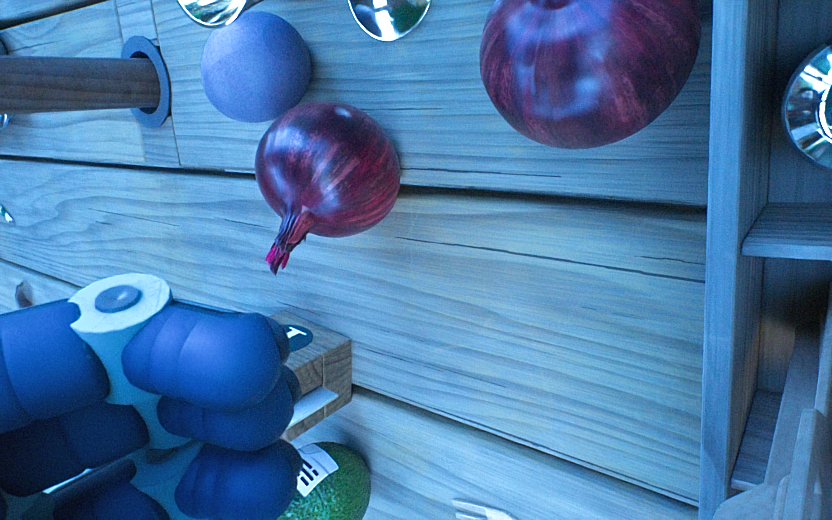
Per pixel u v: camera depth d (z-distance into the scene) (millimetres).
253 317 66
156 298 66
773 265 213
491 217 292
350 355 386
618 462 286
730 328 160
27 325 61
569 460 305
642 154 239
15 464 69
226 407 62
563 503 313
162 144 462
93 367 62
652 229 245
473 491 353
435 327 336
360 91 321
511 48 185
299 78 311
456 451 353
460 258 311
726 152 149
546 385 300
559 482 311
